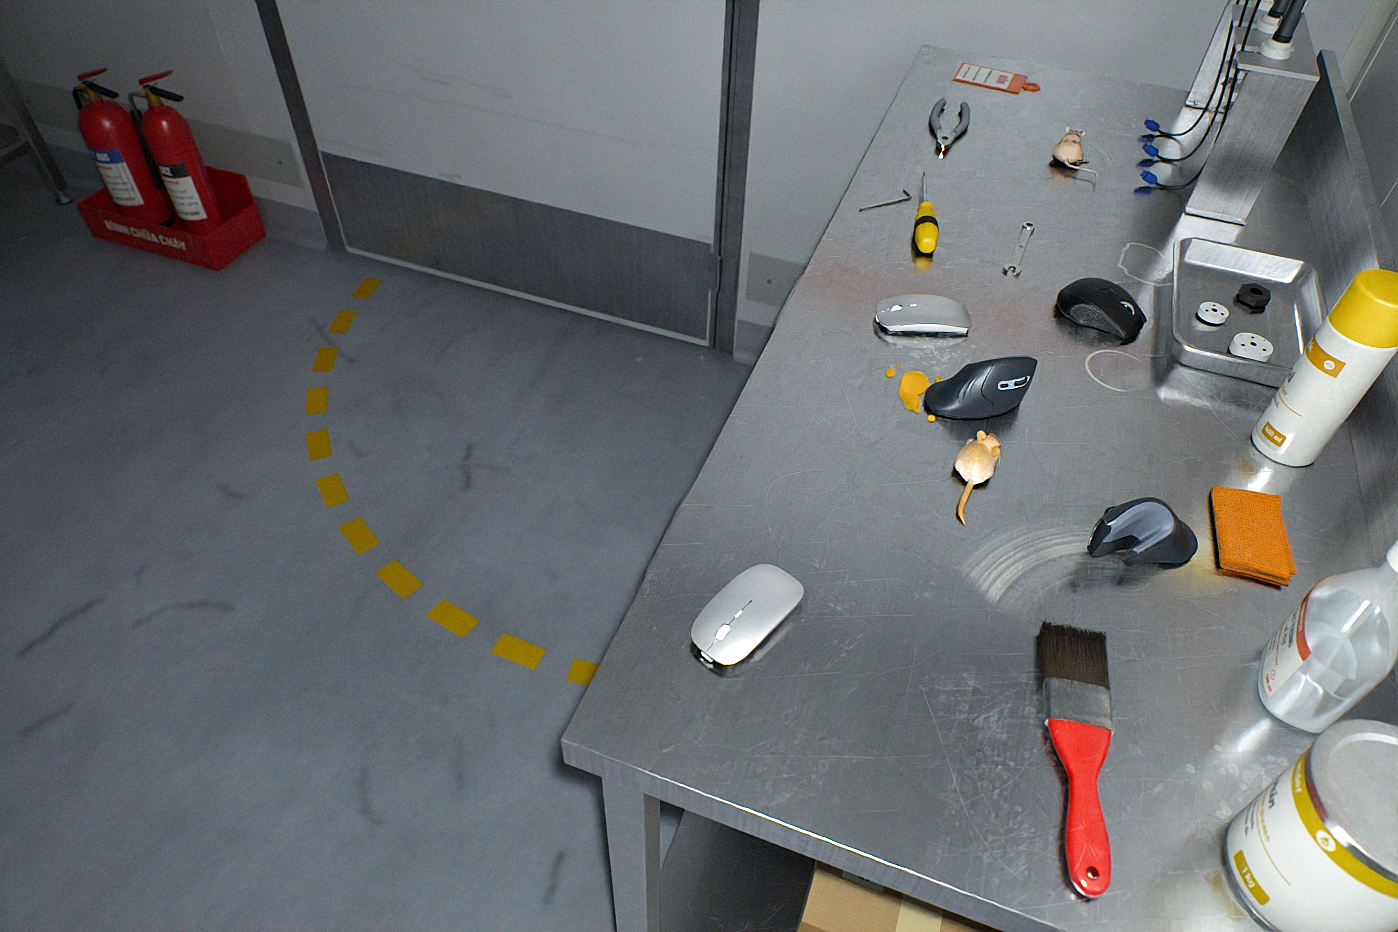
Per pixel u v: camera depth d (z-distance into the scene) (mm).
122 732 1649
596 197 2260
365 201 2545
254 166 2610
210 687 1717
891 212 1271
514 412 2267
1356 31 1505
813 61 1854
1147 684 762
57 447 2130
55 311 2479
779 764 702
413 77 2213
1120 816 683
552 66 2060
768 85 1921
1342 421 906
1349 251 1130
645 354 2441
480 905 1466
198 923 1433
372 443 2175
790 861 1287
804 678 755
